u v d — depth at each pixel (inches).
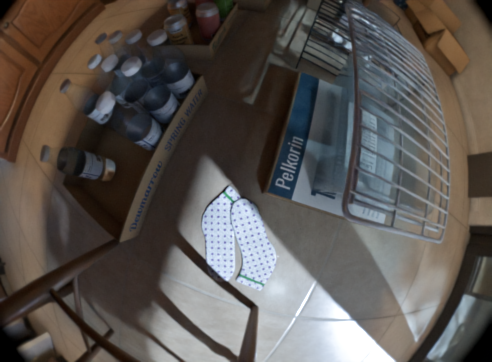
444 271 11.59
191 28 16.75
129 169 13.84
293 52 16.20
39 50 10.25
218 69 15.64
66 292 9.14
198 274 12.67
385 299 11.83
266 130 14.60
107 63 6.66
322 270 12.74
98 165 11.25
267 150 14.33
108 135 14.37
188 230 13.26
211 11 11.76
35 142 14.60
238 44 16.29
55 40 13.11
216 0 13.31
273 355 11.04
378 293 12.05
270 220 13.46
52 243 12.24
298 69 15.77
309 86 13.07
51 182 13.60
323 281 12.56
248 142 14.42
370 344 10.52
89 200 12.40
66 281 5.27
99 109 6.15
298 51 16.25
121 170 13.82
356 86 5.35
